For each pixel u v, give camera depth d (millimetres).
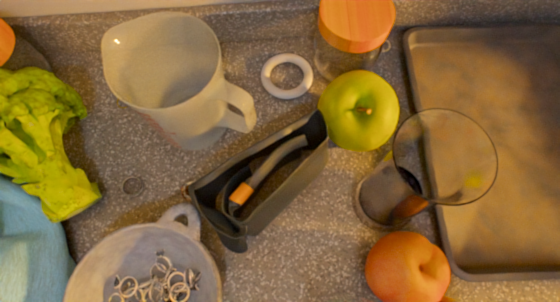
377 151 442
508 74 478
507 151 439
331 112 372
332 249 401
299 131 402
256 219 353
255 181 354
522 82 473
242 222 332
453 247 399
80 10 445
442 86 472
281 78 479
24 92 343
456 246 399
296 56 477
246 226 346
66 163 383
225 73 482
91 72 484
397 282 319
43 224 391
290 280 389
